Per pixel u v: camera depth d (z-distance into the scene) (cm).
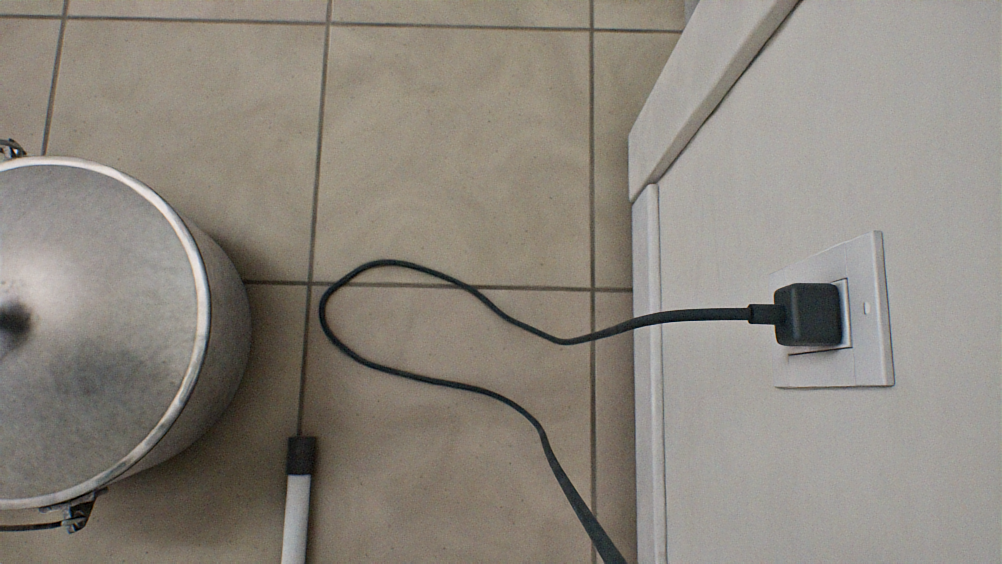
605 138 80.9
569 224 78.9
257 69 81.9
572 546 72.5
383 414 74.7
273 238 78.2
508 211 79.1
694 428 56.9
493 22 83.4
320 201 79.0
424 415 74.7
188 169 79.5
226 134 80.4
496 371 75.7
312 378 75.3
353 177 79.6
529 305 77.1
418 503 73.1
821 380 34.0
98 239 57.6
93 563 71.6
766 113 43.1
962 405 24.5
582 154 80.5
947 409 25.3
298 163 79.8
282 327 76.3
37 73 81.5
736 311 32.8
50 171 60.8
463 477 73.6
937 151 26.2
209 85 81.5
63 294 55.4
